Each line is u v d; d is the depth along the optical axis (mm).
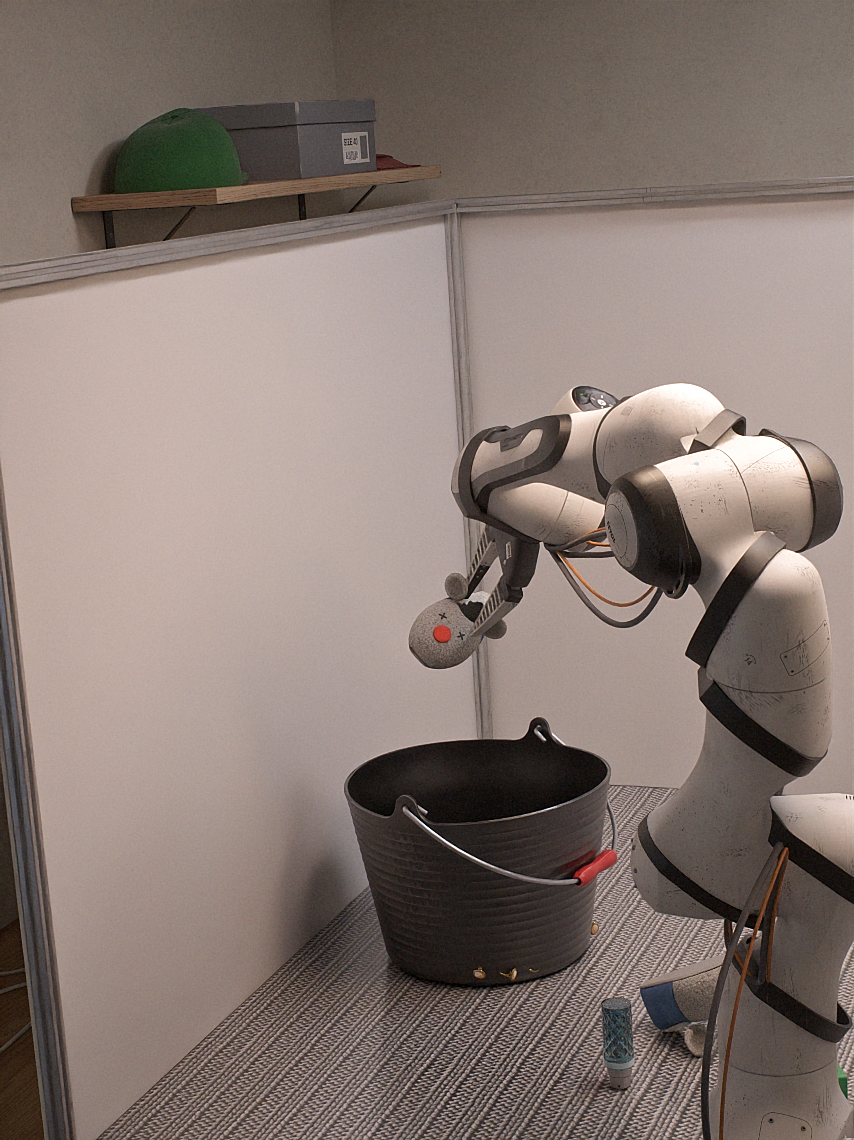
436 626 2457
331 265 2651
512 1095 2162
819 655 1754
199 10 3325
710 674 1788
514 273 3026
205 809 2345
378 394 2804
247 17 3487
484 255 3037
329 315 2647
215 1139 2111
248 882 2451
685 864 1825
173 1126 2145
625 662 3100
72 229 2970
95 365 2102
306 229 2541
